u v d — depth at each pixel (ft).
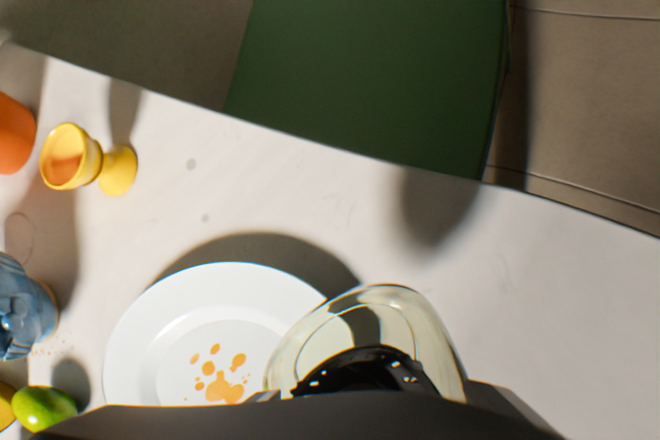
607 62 2.054
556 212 0.564
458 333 0.585
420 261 0.703
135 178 1.292
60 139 1.296
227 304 0.913
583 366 0.515
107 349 1.031
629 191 1.864
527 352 0.538
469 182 0.702
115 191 1.294
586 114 2.034
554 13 2.330
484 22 1.575
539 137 2.163
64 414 0.948
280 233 0.960
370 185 0.866
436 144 1.571
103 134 1.436
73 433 0.166
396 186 0.824
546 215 0.570
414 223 0.757
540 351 0.532
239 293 0.904
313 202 0.940
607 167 1.922
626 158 1.900
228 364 0.851
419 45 1.781
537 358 0.532
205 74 2.844
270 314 0.836
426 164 1.570
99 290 1.213
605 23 2.116
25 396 0.980
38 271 1.393
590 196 1.921
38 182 1.550
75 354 1.157
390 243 0.775
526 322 0.545
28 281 1.229
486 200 0.653
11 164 1.587
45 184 1.524
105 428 0.173
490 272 0.590
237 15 2.958
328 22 2.135
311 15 2.210
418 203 0.771
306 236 0.915
